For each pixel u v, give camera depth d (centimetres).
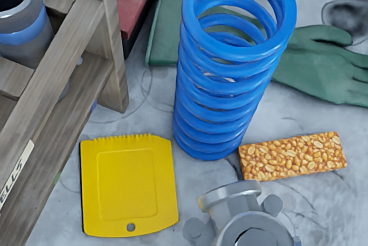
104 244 55.8
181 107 51.4
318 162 58.7
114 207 56.9
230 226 42.3
